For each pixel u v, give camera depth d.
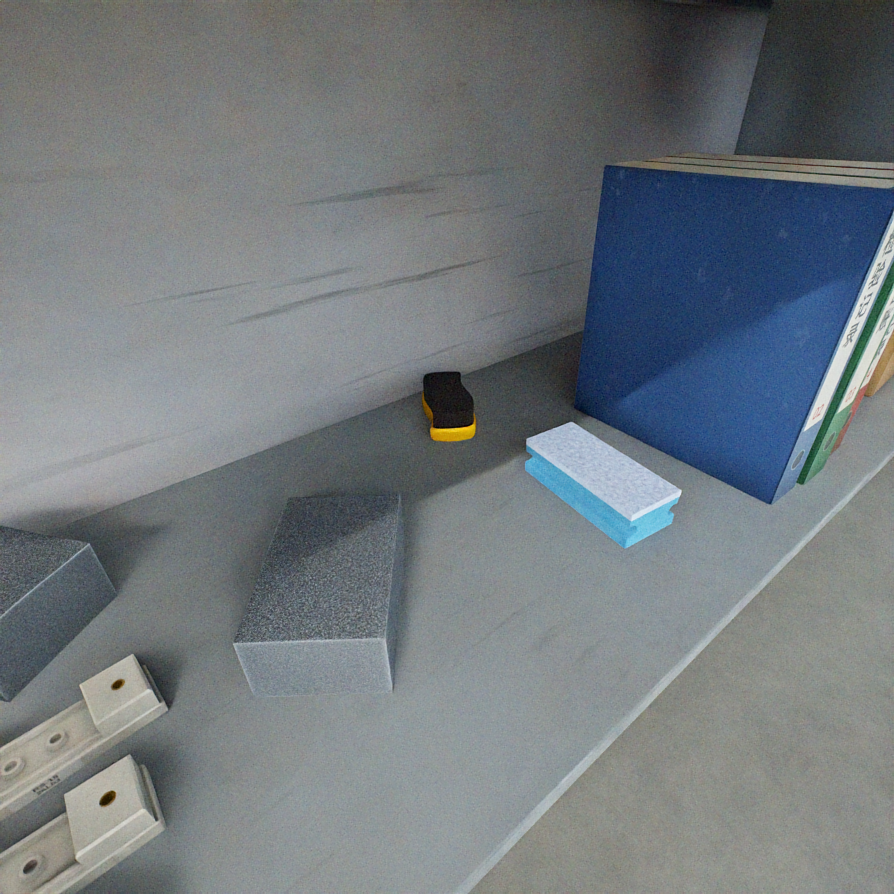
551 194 0.861
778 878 0.502
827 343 0.477
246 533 0.556
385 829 0.331
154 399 0.611
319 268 0.668
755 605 0.761
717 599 0.473
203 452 0.676
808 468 0.591
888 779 0.571
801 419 0.518
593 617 0.459
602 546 0.530
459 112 0.698
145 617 0.469
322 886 0.308
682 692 0.654
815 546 0.856
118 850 0.316
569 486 0.587
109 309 0.547
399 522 0.489
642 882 0.500
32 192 0.474
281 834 0.330
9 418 0.534
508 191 0.804
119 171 0.505
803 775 0.575
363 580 0.412
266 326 0.657
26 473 0.564
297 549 0.442
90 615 0.465
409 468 0.647
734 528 0.548
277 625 0.379
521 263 0.885
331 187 0.635
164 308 0.578
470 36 0.664
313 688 0.399
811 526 0.549
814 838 0.528
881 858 0.514
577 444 0.603
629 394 0.672
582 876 0.505
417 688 0.407
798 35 0.673
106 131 0.487
